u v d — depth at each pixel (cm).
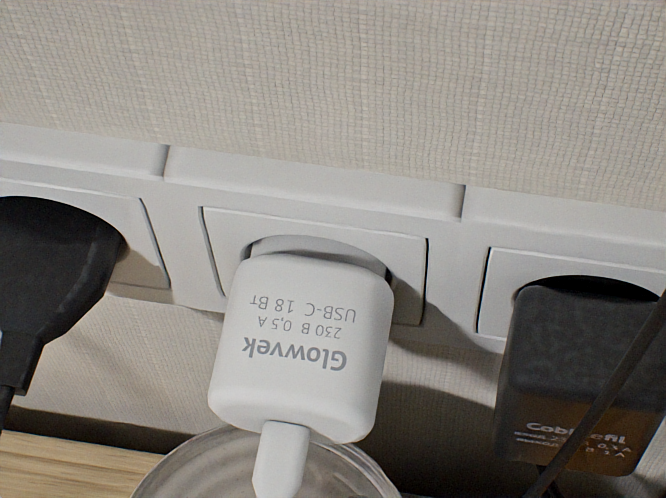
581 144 30.3
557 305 33.9
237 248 36.1
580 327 33.7
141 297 40.3
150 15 28.6
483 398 45.7
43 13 29.2
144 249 37.2
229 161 33.3
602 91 28.3
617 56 27.1
